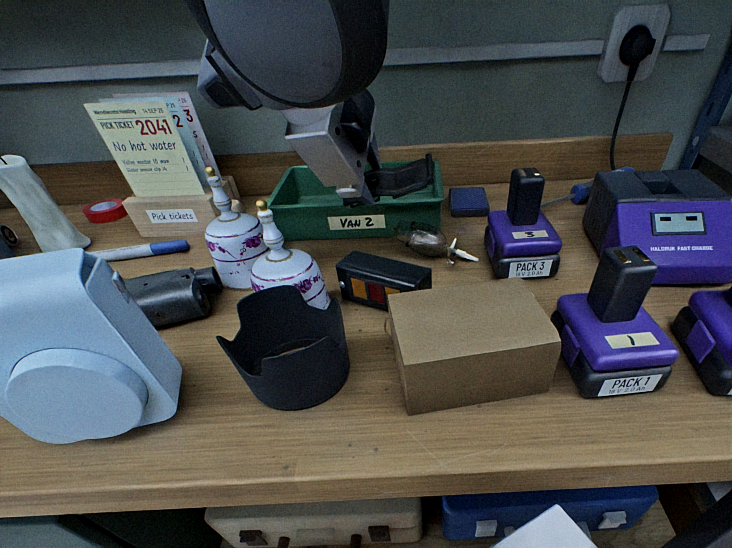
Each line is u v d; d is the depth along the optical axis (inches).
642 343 12.20
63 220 20.73
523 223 17.90
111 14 20.33
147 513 19.65
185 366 15.03
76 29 20.70
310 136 13.19
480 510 22.52
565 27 21.37
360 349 15.36
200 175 22.03
